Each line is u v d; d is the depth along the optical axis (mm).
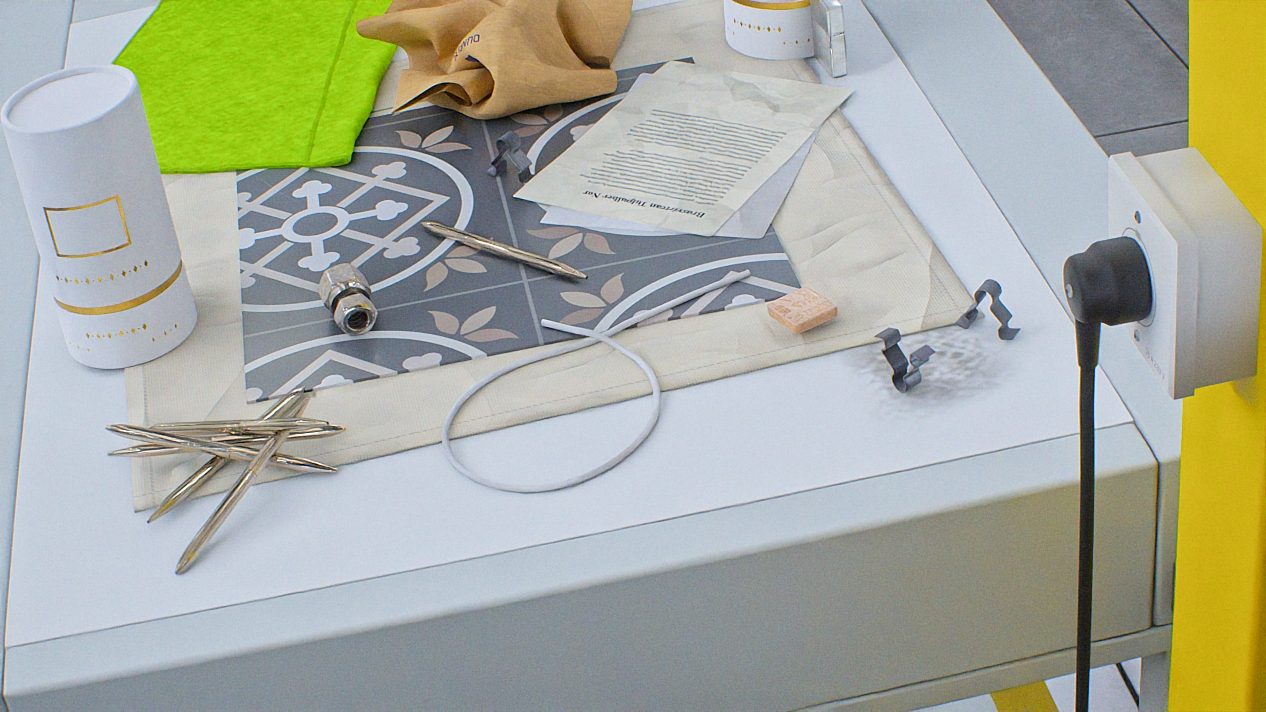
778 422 1213
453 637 1121
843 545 1133
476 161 1494
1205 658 1060
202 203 1498
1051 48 3510
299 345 1328
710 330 1292
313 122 1565
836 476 1166
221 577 1154
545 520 1164
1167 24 3543
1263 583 970
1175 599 1094
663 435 1215
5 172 1582
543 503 1177
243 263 1418
